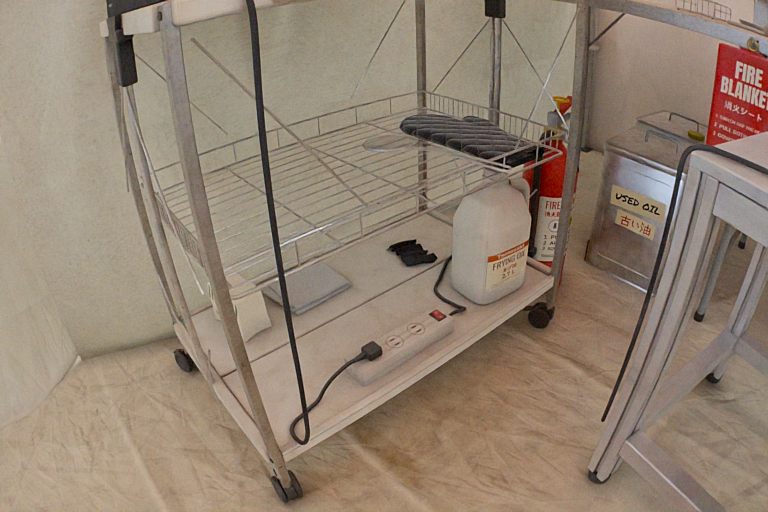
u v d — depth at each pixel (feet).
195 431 2.757
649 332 1.795
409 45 3.706
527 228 2.893
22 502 2.079
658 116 4.213
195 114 2.691
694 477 2.268
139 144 1.742
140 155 1.767
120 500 2.263
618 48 5.437
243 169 3.007
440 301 3.074
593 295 3.762
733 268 3.986
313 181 3.591
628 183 3.520
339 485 2.479
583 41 2.341
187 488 2.400
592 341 3.325
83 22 2.042
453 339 2.787
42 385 2.926
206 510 2.289
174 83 1.172
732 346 2.573
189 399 2.977
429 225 3.846
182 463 2.545
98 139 2.478
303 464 2.594
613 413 2.103
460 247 2.935
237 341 1.696
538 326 3.457
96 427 2.699
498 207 2.718
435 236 3.709
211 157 2.857
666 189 3.276
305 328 2.897
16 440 2.490
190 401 2.963
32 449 2.455
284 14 2.972
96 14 2.071
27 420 2.661
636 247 3.689
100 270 2.885
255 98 1.369
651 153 3.383
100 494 2.272
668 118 4.187
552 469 2.479
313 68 3.293
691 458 2.383
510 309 2.968
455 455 2.619
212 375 2.547
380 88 3.735
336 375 2.434
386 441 2.730
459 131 2.838
